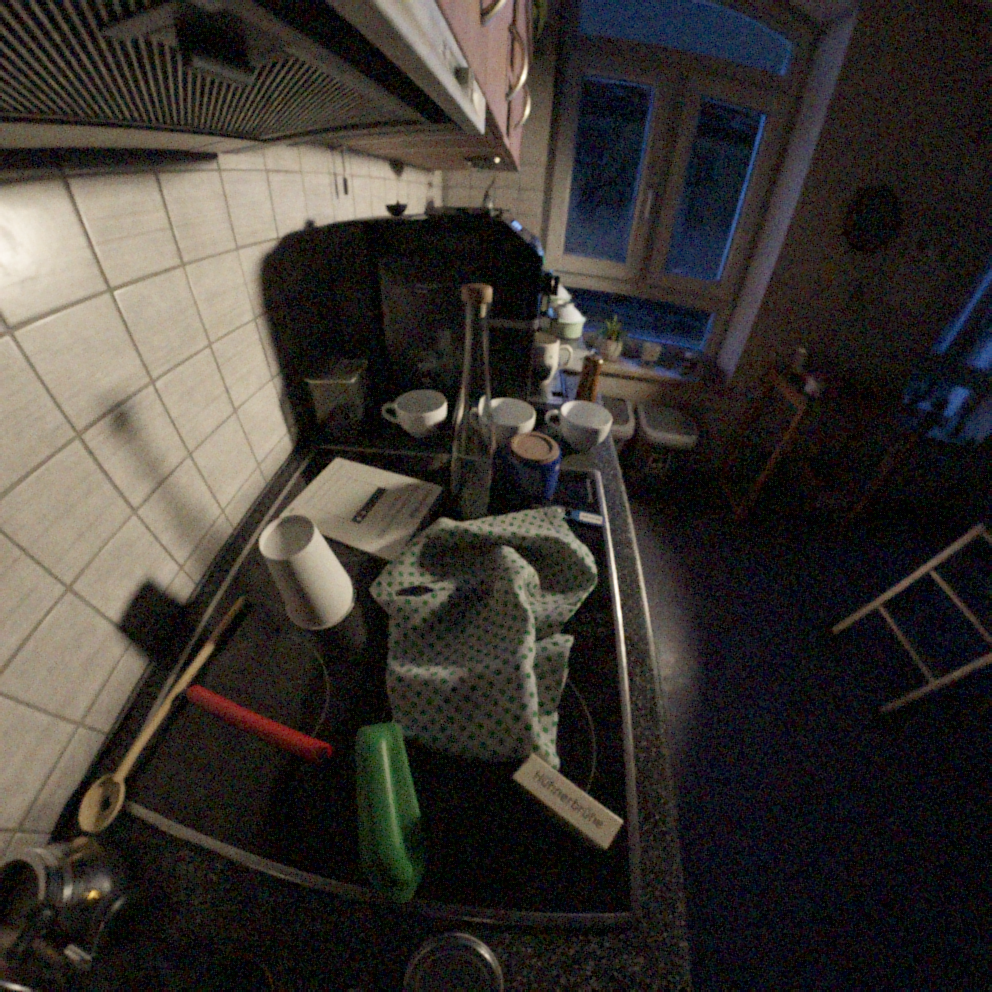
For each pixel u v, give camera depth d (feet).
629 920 0.639
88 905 0.447
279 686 1.066
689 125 3.596
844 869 2.288
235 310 1.341
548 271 1.943
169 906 0.563
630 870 0.731
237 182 1.131
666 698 3.885
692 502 6.452
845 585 5.068
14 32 0.170
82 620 0.792
